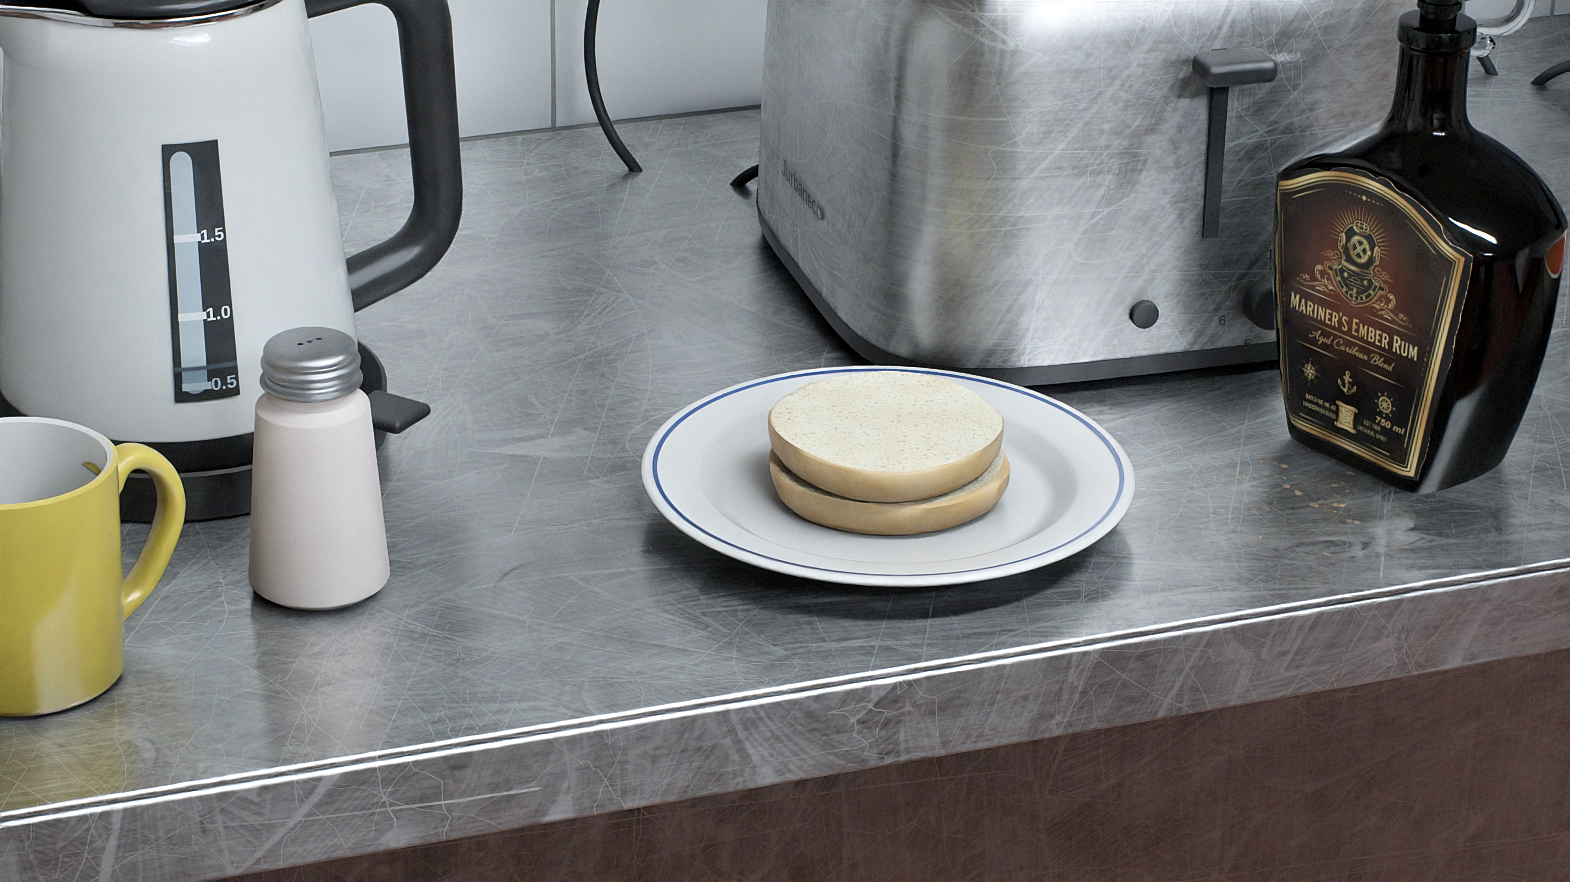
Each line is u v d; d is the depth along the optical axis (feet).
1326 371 5.483
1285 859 5.485
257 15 5.163
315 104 5.320
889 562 5.176
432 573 5.185
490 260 6.155
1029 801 5.285
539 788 4.859
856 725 4.986
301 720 4.823
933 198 5.586
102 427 5.290
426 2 5.448
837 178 5.776
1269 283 5.713
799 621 5.079
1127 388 5.756
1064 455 5.423
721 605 5.116
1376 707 5.425
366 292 5.585
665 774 4.916
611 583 5.167
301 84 5.266
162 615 5.065
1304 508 5.404
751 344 5.877
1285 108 5.631
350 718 4.829
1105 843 5.361
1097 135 5.560
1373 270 5.359
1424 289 5.297
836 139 5.764
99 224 5.189
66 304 5.248
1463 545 5.309
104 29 5.100
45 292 5.262
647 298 6.029
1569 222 6.374
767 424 5.522
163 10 5.088
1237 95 5.600
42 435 4.897
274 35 5.195
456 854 5.000
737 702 4.912
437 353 5.828
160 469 4.911
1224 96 5.579
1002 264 5.614
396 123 6.575
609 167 6.525
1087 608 5.125
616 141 6.506
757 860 5.169
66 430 4.883
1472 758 5.526
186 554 5.223
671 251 6.200
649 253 6.191
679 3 6.662
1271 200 5.685
